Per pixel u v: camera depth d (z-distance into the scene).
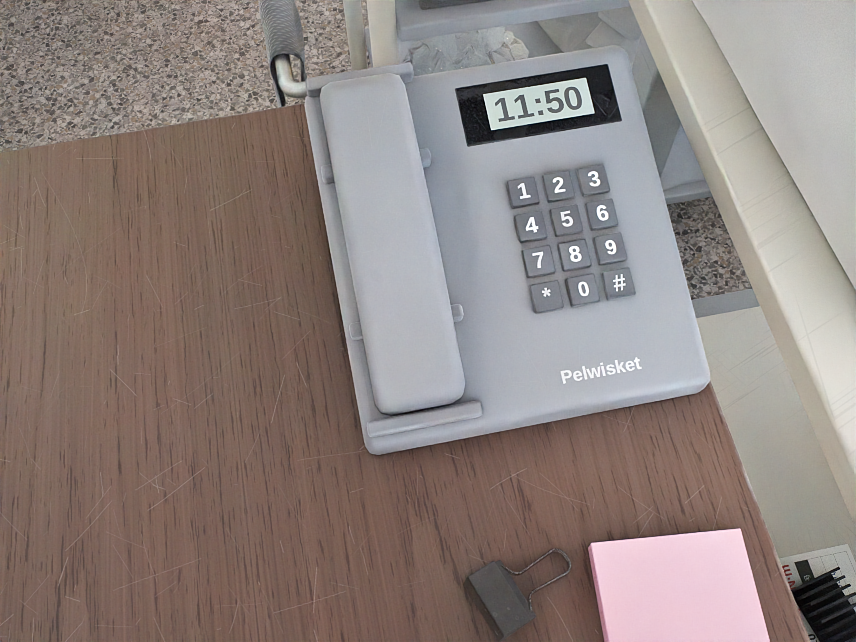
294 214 0.529
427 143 0.474
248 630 0.417
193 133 0.559
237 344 0.488
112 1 1.670
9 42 1.623
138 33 1.630
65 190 0.539
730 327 1.078
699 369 0.455
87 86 1.570
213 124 0.563
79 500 0.447
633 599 0.412
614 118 0.481
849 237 0.477
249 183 0.540
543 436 0.461
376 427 0.430
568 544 0.434
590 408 0.454
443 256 0.461
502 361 0.451
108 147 0.555
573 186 0.472
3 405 0.472
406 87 0.480
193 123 0.563
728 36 0.554
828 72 0.456
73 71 1.587
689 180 1.261
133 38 1.624
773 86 0.507
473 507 0.443
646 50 0.664
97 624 0.419
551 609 0.419
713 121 0.547
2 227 0.527
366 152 0.434
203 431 0.464
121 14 1.654
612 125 0.481
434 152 0.473
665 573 0.417
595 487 0.447
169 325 0.494
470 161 0.473
